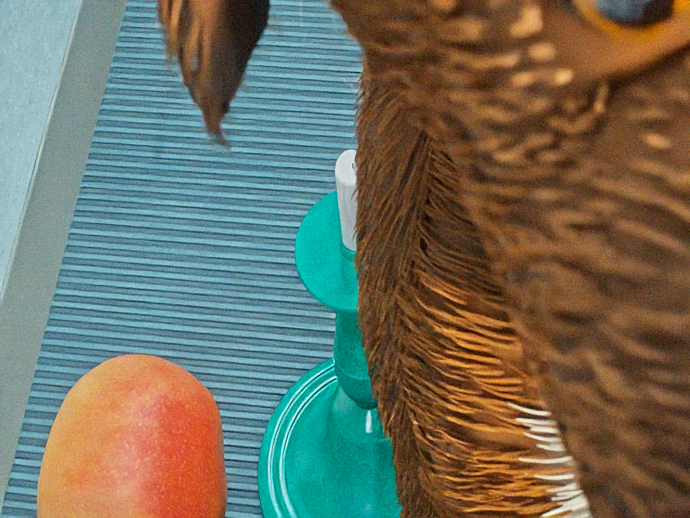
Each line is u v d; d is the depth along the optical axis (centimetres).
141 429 68.4
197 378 79.1
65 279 82.7
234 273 82.2
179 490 68.4
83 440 68.6
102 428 68.5
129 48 90.5
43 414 78.6
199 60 20.1
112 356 80.1
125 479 67.9
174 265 82.7
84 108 89.1
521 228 17.1
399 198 38.1
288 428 76.1
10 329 81.8
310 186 84.7
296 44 89.8
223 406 78.2
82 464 68.2
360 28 18.8
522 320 17.3
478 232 35.7
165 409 69.2
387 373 42.3
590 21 15.1
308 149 85.9
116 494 67.8
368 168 39.9
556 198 16.1
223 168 85.7
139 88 88.9
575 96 15.6
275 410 76.8
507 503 38.1
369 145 39.8
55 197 86.0
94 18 92.5
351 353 68.8
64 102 89.4
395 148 37.7
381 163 38.9
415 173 37.1
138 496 67.8
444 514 40.6
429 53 17.7
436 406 38.5
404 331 39.8
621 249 15.4
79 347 80.5
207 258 82.7
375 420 71.5
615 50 15.1
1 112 210.7
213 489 69.6
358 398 70.1
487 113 16.5
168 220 84.2
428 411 39.7
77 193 86.0
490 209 17.3
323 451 73.7
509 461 37.7
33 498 76.3
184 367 79.5
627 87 15.4
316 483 73.7
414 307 38.9
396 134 37.6
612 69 15.2
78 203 85.1
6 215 201.9
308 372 77.7
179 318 81.0
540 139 16.1
